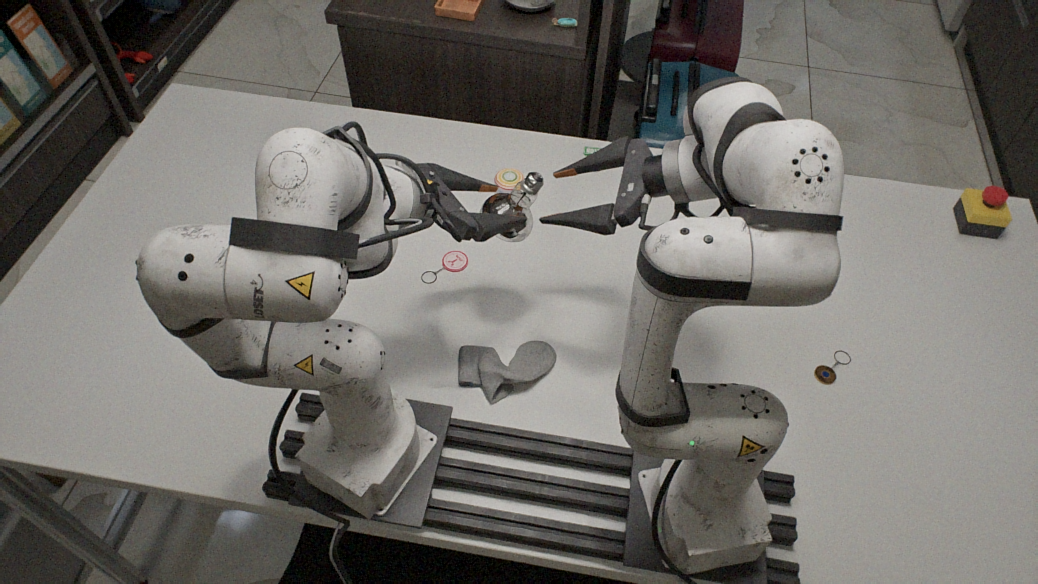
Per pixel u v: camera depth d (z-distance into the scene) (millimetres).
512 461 1039
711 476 812
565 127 1621
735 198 757
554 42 1464
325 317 623
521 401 1099
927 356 1171
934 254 1307
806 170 614
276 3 3131
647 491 974
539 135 1474
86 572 1664
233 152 1416
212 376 1109
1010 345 1189
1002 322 1218
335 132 732
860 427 1089
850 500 1018
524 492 983
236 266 592
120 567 1555
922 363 1163
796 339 1184
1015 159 2395
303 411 1045
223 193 1348
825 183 616
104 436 1044
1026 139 2350
